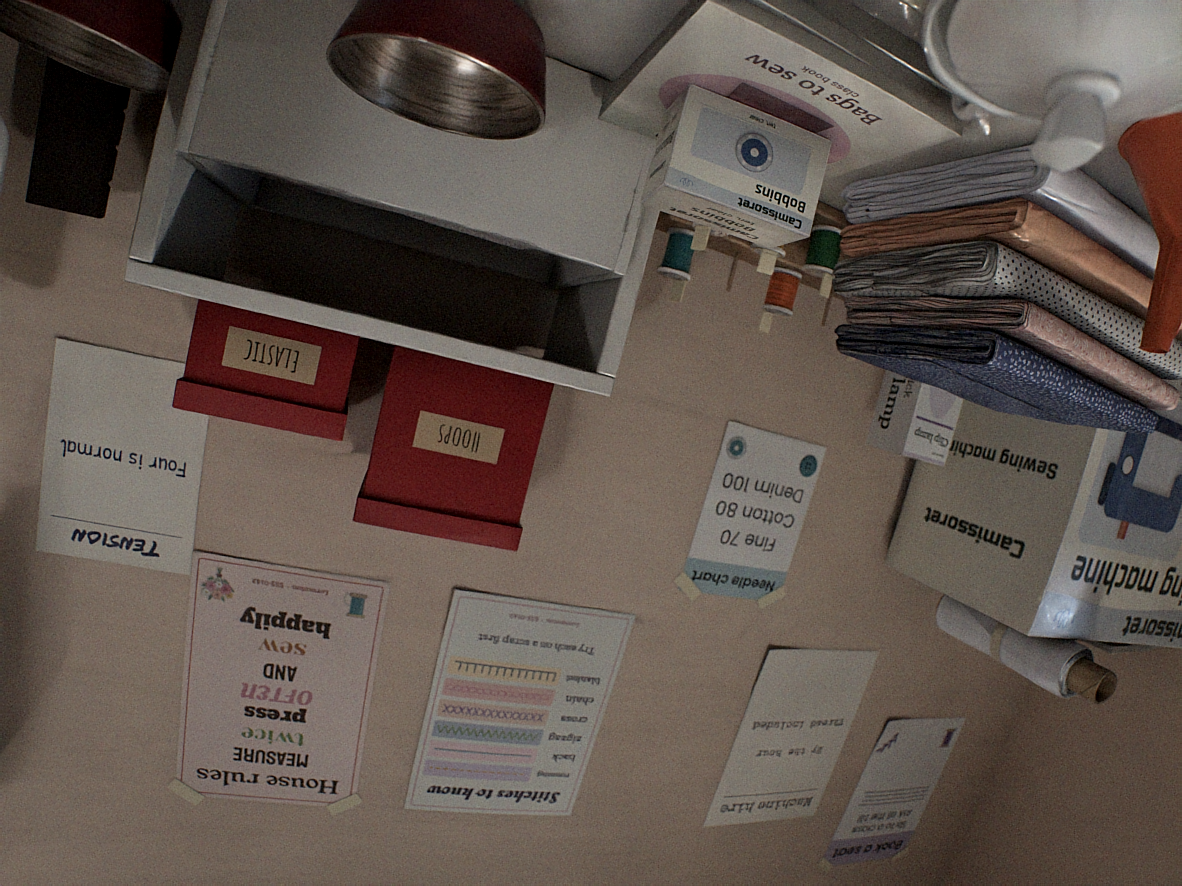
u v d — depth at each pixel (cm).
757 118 32.6
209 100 33.3
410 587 64.2
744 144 32.7
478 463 51.8
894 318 42.6
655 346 67.9
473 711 68.5
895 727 91.4
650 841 80.6
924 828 100.8
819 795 89.2
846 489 79.4
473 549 65.6
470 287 60.9
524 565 67.6
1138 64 13.2
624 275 43.3
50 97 42.9
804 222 34.0
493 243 58.5
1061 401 38.4
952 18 15.0
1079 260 33.4
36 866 56.5
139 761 58.0
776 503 75.9
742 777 83.0
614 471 68.9
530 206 40.5
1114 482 59.5
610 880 79.9
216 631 58.4
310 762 63.6
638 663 74.3
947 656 92.7
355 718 64.5
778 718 82.7
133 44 32.5
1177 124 25.5
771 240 37.0
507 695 69.4
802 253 59.1
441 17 25.6
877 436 68.6
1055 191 31.5
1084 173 32.0
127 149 49.0
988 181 34.7
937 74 17.6
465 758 69.3
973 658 95.1
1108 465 58.7
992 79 16.0
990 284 33.8
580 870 77.9
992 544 66.3
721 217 35.2
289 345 44.9
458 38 25.8
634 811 78.6
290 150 35.4
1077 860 87.7
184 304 52.9
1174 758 80.0
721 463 72.7
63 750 55.5
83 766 56.3
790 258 58.8
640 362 67.6
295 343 45.0
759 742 82.5
